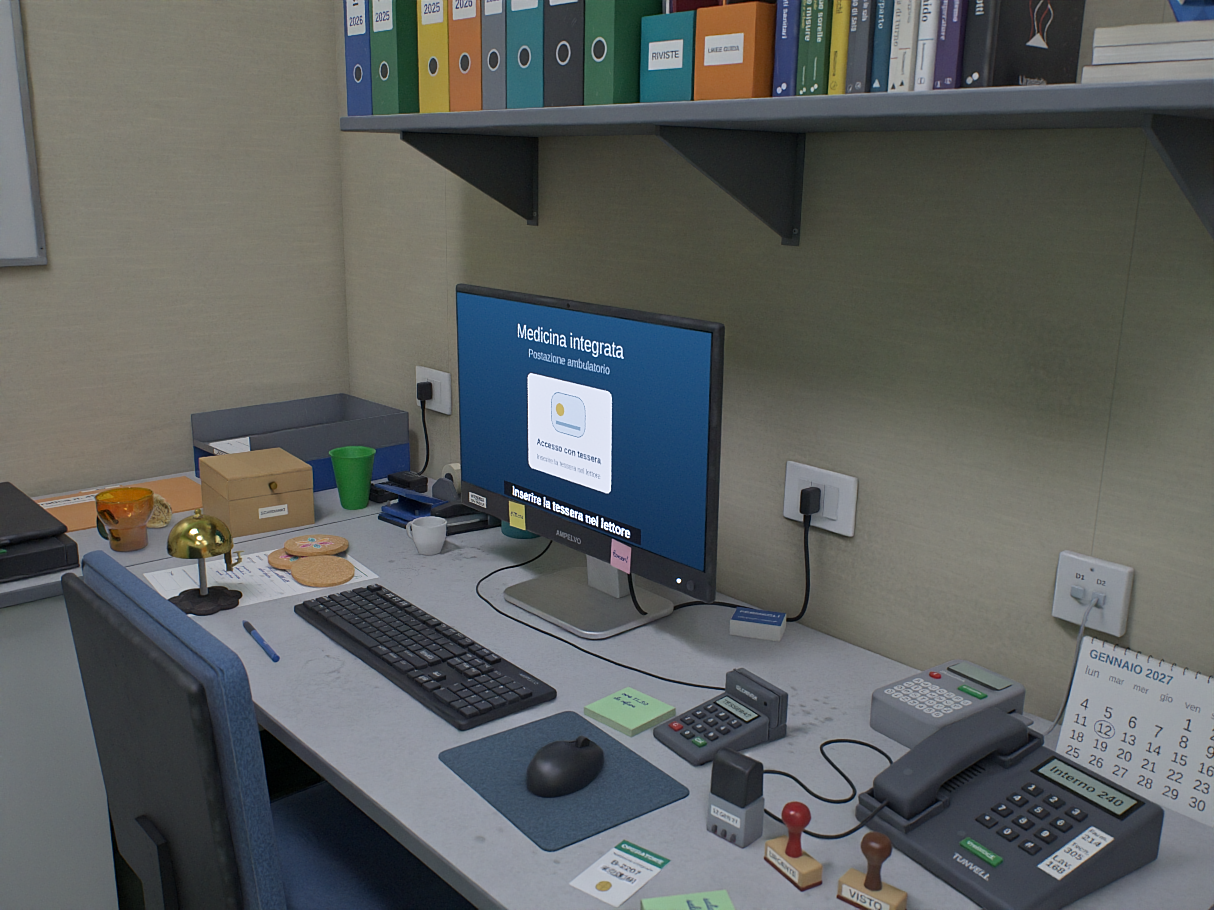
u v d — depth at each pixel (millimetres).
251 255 2290
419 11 1572
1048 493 1289
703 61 1230
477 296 1632
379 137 2250
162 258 2172
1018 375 1295
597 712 1277
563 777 1113
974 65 1012
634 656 1449
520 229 1952
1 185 1951
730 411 1644
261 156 2263
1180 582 1192
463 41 1506
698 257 1645
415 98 1667
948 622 1418
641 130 1493
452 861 1014
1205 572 1171
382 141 2244
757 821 1049
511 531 1900
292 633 1501
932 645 1441
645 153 1694
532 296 1538
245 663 1408
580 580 1674
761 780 1043
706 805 1111
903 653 1477
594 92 1329
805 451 1549
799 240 1501
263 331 2340
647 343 1375
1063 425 1263
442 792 1126
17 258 1988
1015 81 1039
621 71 1308
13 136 1949
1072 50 1098
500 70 1456
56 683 1722
